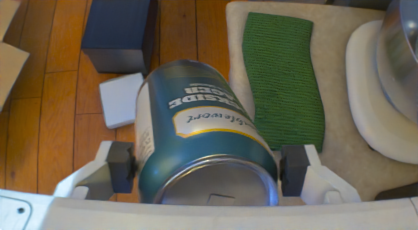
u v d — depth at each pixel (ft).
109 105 4.588
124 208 0.369
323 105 1.698
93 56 4.347
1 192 0.372
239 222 0.356
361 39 1.687
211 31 5.119
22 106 4.717
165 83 0.653
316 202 0.478
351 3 1.847
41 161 4.521
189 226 0.350
